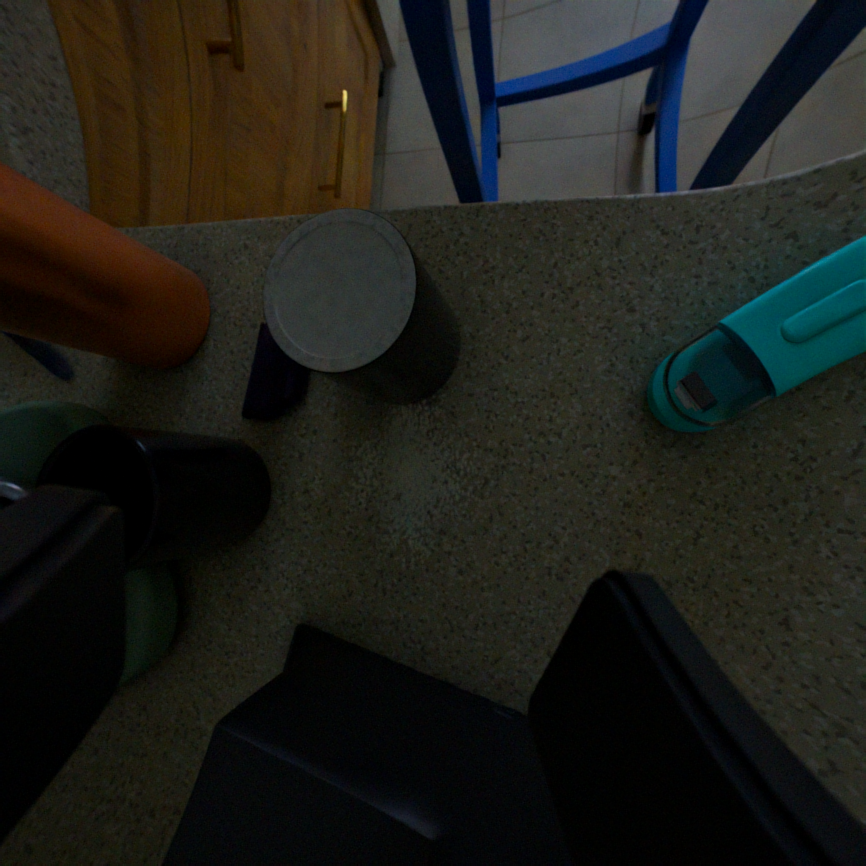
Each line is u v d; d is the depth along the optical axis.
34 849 0.343
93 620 0.052
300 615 0.310
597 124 1.163
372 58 1.098
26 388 0.372
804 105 1.072
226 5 0.653
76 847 0.337
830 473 0.244
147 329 0.290
